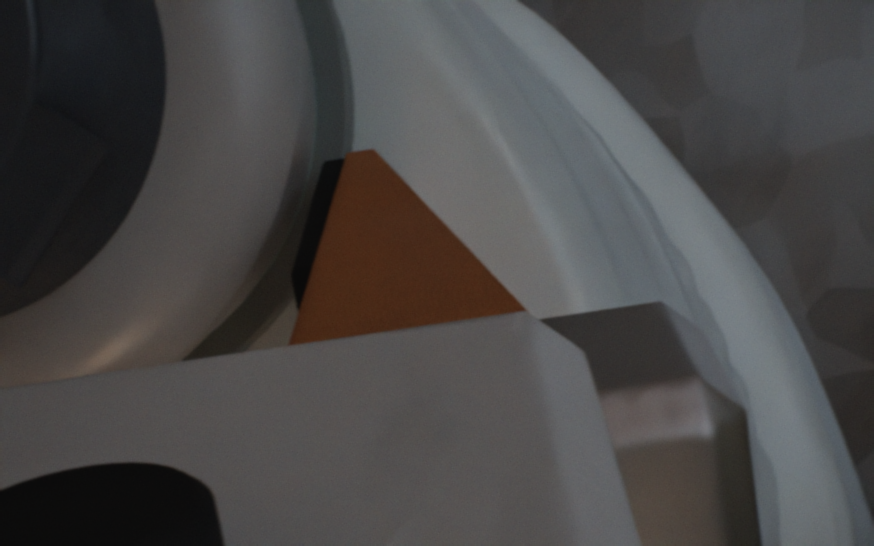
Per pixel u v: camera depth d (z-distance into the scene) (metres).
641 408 0.056
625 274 0.141
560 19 0.205
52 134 0.097
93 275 0.111
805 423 0.176
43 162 0.097
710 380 0.057
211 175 0.111
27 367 0.112
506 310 0.077
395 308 0.081
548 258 0.131
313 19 0.132
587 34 0.204
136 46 0.107
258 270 0.124
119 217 0.110
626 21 0.203
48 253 0.107
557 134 0.146
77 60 0.100
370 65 0.134
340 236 0.099
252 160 0.111
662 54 0.203
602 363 0.059
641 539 0.056
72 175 0.097
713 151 0.202
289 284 0.132
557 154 0.139
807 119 0.200
